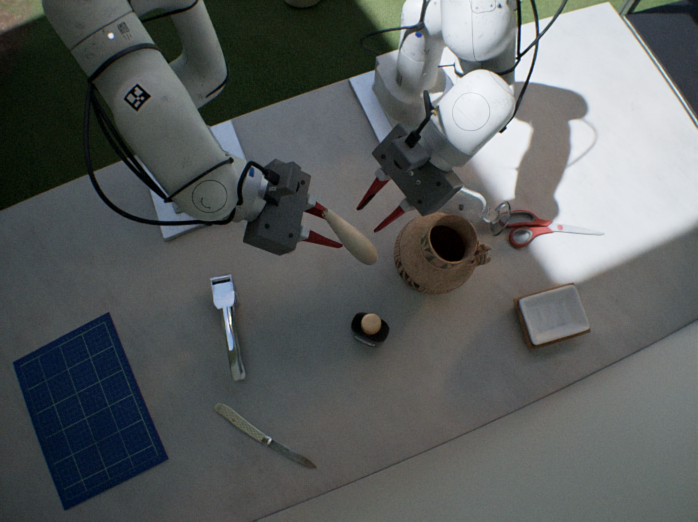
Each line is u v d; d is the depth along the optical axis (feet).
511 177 3.116
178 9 1.847
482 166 3.138
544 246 2.987
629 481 1.041
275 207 1.967
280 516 2.426
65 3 1.345
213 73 2.233
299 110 3.263
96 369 2.794
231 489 2.620
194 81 2.238
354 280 2.939
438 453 2.445
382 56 3.030
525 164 3.141
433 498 1.646
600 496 1.038
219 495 2.612
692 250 2.972
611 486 1.064
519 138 3.194
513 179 3.112
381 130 3.158
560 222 3.029
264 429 2.709
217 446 2.684
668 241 2.990
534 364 2.791
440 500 1.586
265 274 2.954
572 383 2.761
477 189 3.094
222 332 2.860
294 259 2.978
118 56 1.450
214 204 1.661
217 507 2.594
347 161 3.154
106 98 1.561
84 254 3.001
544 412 2.305
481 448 2.128
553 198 3.075
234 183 1.693
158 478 2.636
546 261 2.960
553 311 2.801
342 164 3.149
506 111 1.700
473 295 2.907
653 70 3.358
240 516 2.581
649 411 1.502
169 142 1.511
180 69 2.216
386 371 2.792
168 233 2.979
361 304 2.899
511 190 3.091
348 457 2.664
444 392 2.756
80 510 2.583
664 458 1.068
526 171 3.127
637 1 5.504
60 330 2.869
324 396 2.757
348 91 3.301
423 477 2.040
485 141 1.801
